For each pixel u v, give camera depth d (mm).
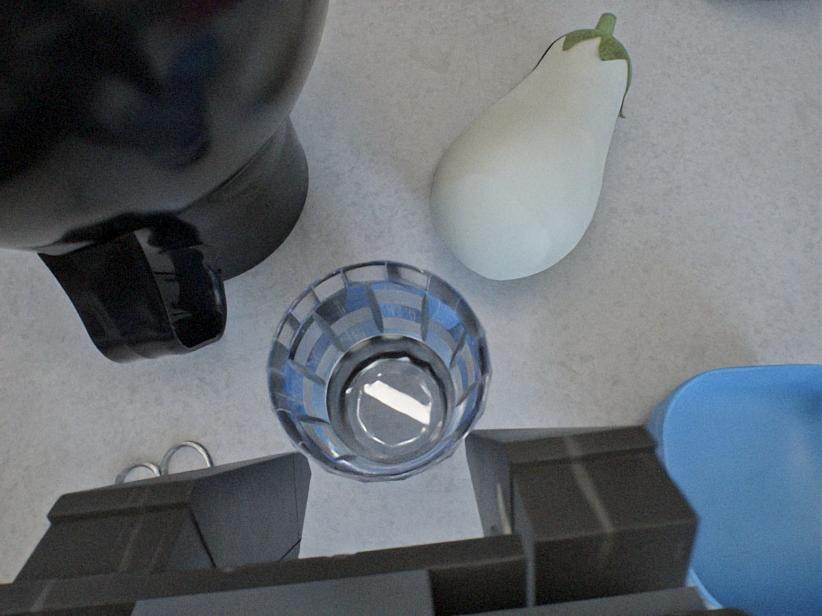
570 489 83
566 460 87
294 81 163
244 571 72
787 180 293
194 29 117
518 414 259
